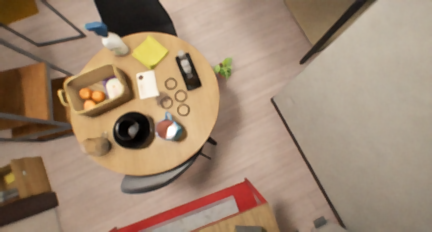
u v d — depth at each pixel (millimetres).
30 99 1158
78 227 1452
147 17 1204
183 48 961
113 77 915
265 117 1625
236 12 1825
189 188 1510
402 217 823
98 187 1509
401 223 845
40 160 1527
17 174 1317
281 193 1506
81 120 887
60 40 1730
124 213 1473
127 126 839
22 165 1376
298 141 1505
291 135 1564
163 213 1353
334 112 932
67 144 1575
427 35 468
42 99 1158
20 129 1342
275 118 1624
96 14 1815
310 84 1013
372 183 906
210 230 794
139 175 842
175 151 861
